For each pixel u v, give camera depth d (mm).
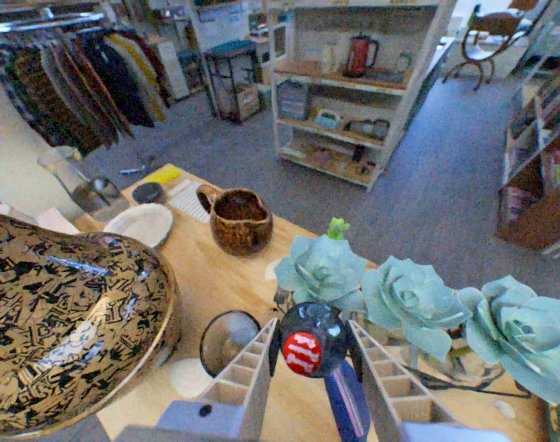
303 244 295
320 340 86
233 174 2399
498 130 2651
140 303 223
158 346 249
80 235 262
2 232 159
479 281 1439
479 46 3687
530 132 2021
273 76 1827
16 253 161
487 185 2032
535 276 1437
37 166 595
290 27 3615
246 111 3184
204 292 460
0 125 516
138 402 345
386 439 67
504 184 1911
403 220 1820
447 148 2468
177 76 3725
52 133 1557
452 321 222
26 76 1331
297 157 2328
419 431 52
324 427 313
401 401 66
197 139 2986
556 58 3680
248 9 4562
